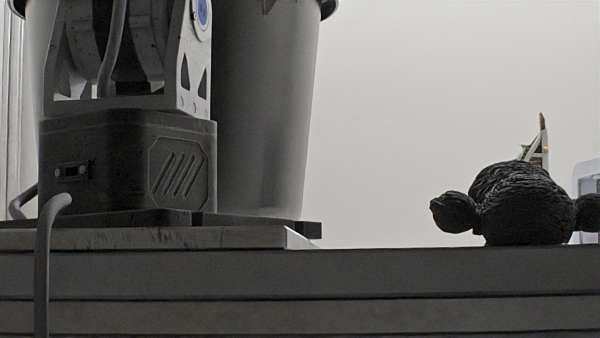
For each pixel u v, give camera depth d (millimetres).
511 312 561
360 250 564
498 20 1415
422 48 1421
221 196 1074
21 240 595
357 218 1408
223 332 576
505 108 1402
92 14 682
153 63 690
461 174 1399
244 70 1085
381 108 1419
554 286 551
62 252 586
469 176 1398
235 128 1081
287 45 1119
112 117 652
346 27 1435
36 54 1134
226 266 569
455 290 556
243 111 1085
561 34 1404
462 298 565
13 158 1444
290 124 1128
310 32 1157
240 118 1083
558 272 551
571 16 1405
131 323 582
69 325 585
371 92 1422
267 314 575
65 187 669
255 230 582
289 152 1128
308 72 1159
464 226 732
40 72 1127
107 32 683
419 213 1400
